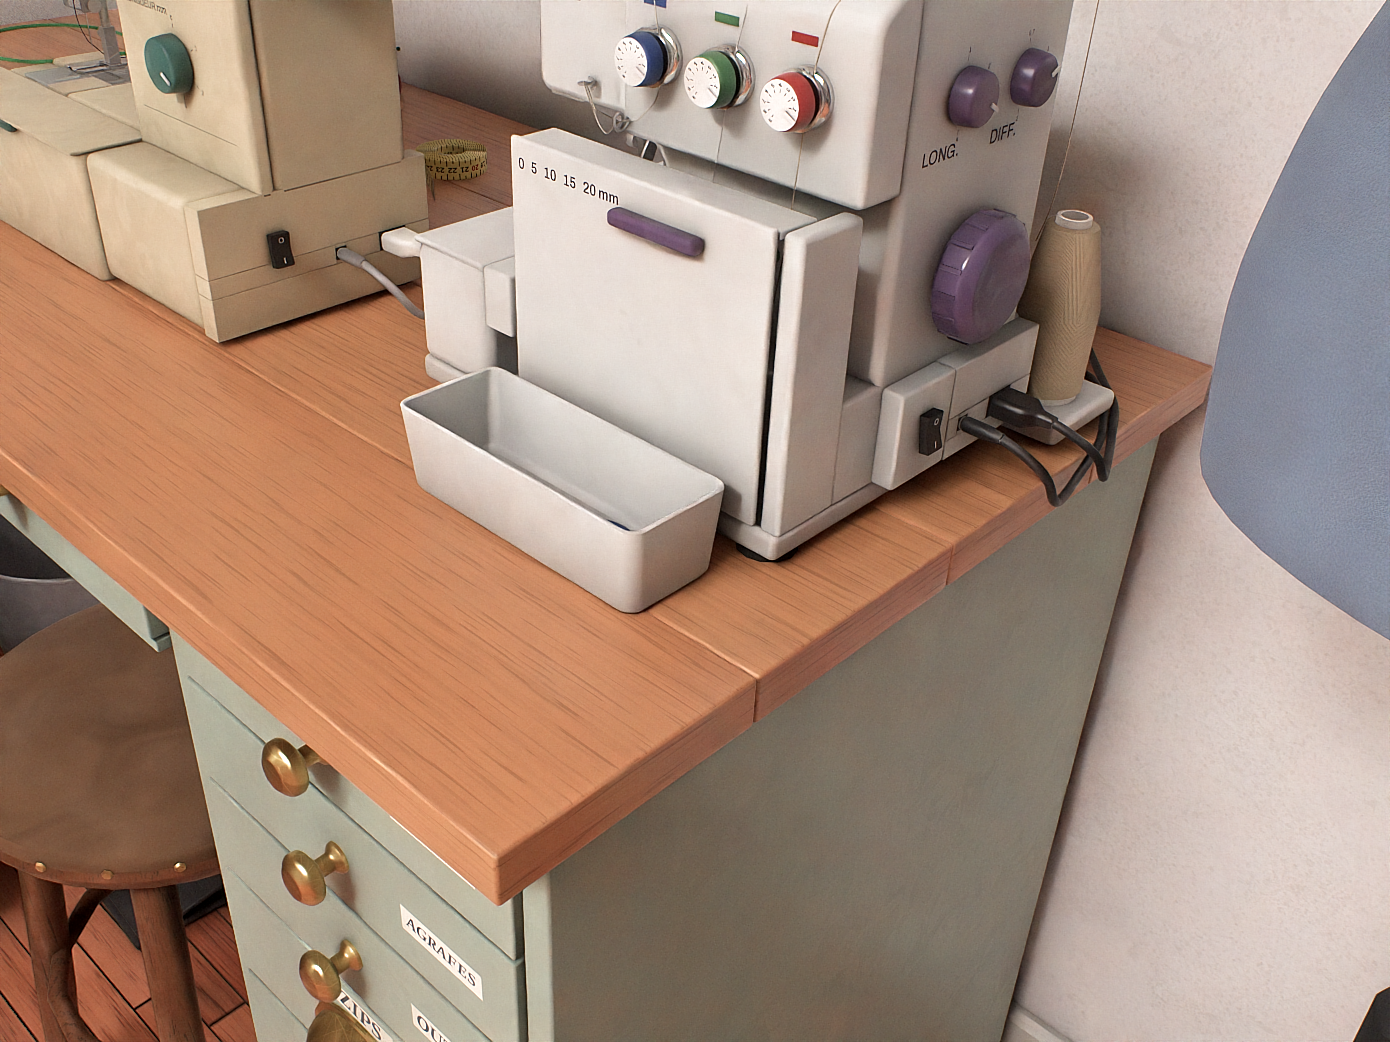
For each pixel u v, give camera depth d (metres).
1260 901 1.030
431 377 0.792
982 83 0.588
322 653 0.588
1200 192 0.853
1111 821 1.102
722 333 0.606
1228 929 1.061
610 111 1.189
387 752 0.537
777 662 0.596
